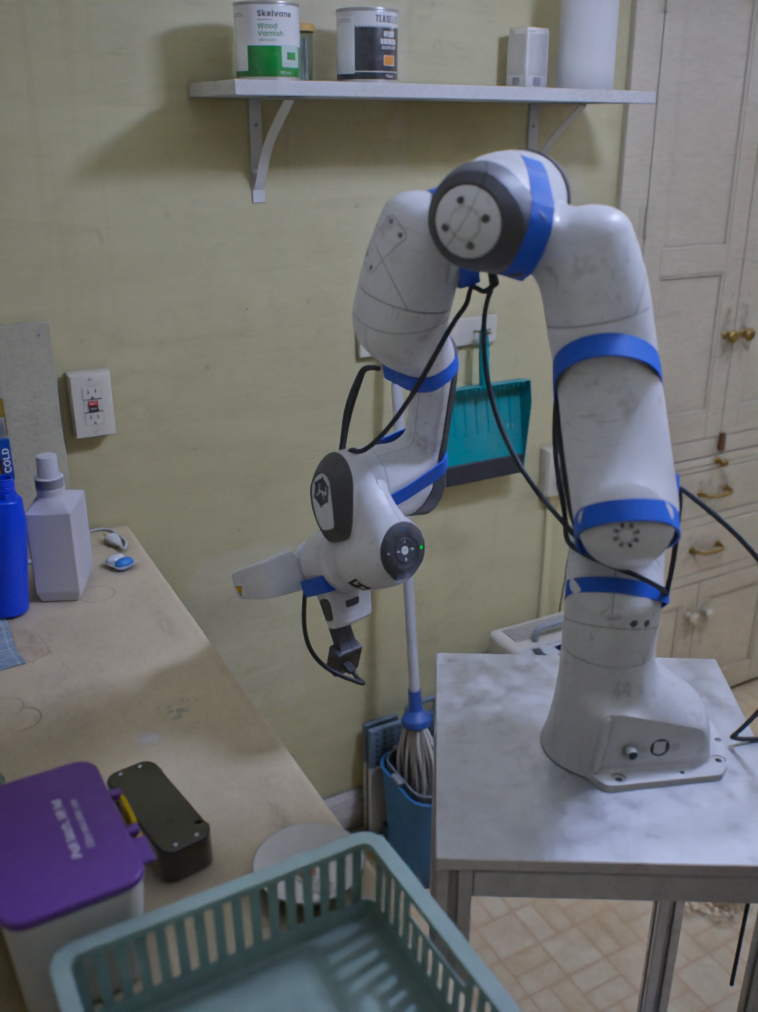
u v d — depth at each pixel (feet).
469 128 6.282
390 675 7.546
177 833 3.239
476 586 7.676
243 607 6.671
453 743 3.847
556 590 8.142
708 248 7.607
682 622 9.033
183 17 5.205
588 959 6.642
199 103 5.400
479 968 2.497
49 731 4.002
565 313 3.104
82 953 2.537
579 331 3.097
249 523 6.471
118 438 5.828
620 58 6.671
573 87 5.966
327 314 6.234
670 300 7.617
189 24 5.232
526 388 7.014
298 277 6.049
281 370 6.207
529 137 6.514
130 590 5.195
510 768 3.701
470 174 2.912
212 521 6.330
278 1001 2.773
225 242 5.744
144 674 4.417
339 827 3.345
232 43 5.376
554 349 3.217
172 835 3.230
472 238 2.943
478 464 7.018
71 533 4.915
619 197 7.022
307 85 4.897
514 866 3.254
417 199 3.267
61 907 2.572
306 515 6.671
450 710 4.061
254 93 4.780
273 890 2.840
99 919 2.655
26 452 5.536
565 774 3.668
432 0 5.862
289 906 2.891
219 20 5.301
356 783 7.757
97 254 5.407
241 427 6.204
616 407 3.134
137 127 5.282
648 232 7.233
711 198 7.469
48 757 3.839
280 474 6.461
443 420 3.883
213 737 3.974
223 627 6.646
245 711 4.149
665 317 7.652
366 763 7.593
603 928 6.900
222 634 6.661
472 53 6.112
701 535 8.741
